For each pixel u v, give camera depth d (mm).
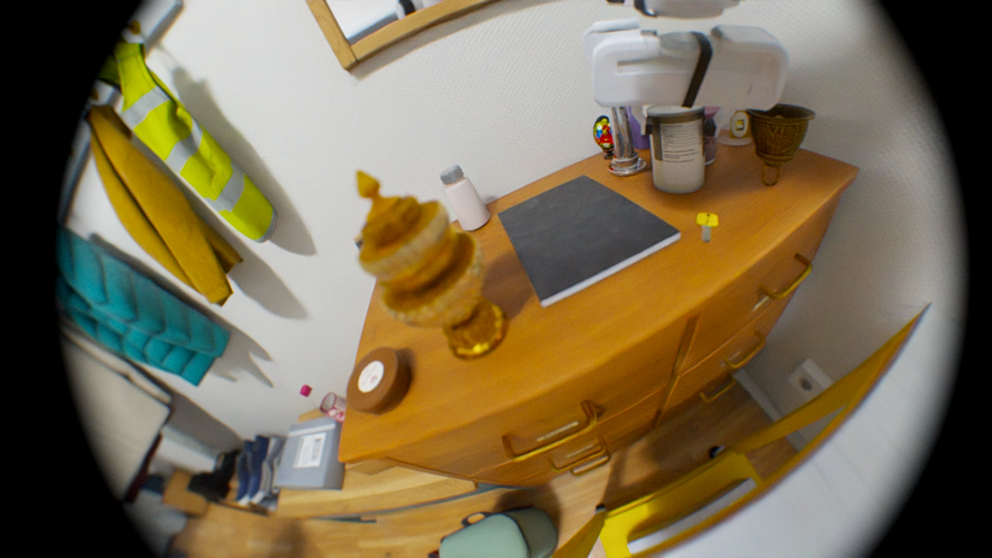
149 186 198
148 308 252
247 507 840
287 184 364
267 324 506
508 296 272
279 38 226
